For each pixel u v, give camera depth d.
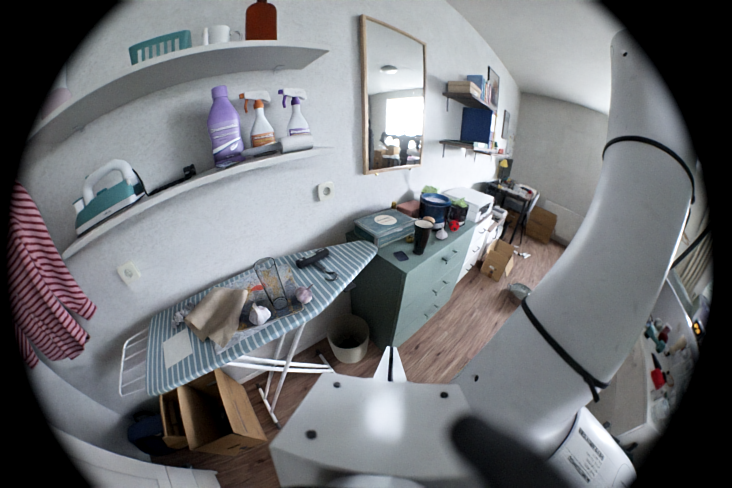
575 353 0.071
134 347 0.480
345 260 0.740
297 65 0.450
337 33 0.465
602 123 1.022
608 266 0.064
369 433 0.083
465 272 1.775
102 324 0.344
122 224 0.351
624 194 0.052
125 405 0.439
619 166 0.053
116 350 0.405
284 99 0.485
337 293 0.614
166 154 0.379
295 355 1.260
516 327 0.128
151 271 0.483
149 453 0.374
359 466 0.059
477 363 0.156
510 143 2.275
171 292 0.568
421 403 0.110
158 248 0.480
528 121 2.066
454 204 1.029
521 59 0.950
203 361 0.385
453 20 0.640
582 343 0.069
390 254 0.867
